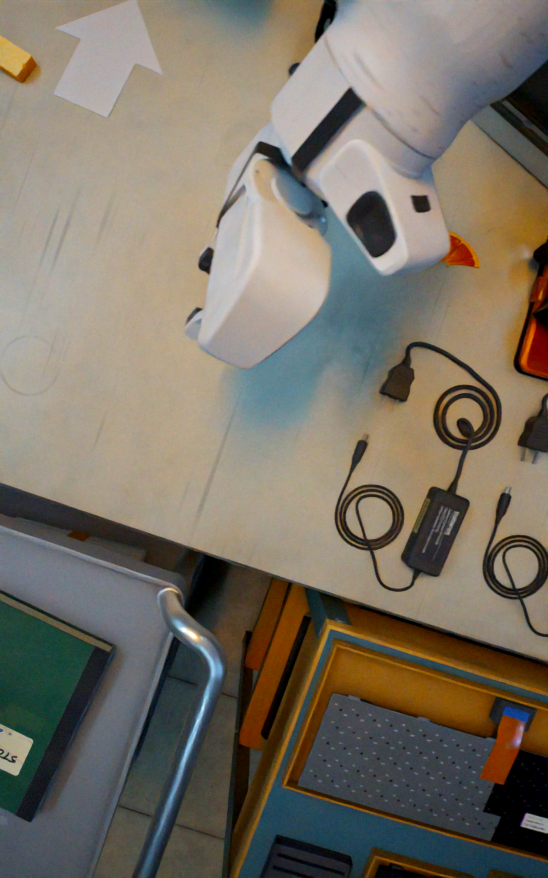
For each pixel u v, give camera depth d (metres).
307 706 0.552
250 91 0.574
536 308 0.567
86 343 0.588
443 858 0.558
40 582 0.559
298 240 0.302
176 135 0.577
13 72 0.561
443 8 0.213
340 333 0.585
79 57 0.573
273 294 0.286
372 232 0.278
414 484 0.591
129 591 0.558
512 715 0.534
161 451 0.592
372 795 0.536
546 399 0.575
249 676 1.188
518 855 0.557
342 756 0.534
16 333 0.588
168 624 0.482
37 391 0.590
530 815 0.535
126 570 0.535
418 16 0.220
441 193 0.577
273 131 0.359
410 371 0.566
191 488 0.593
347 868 0.545
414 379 0.586
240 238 0.331
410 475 0.591
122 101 0.576
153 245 0.582
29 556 0.558
